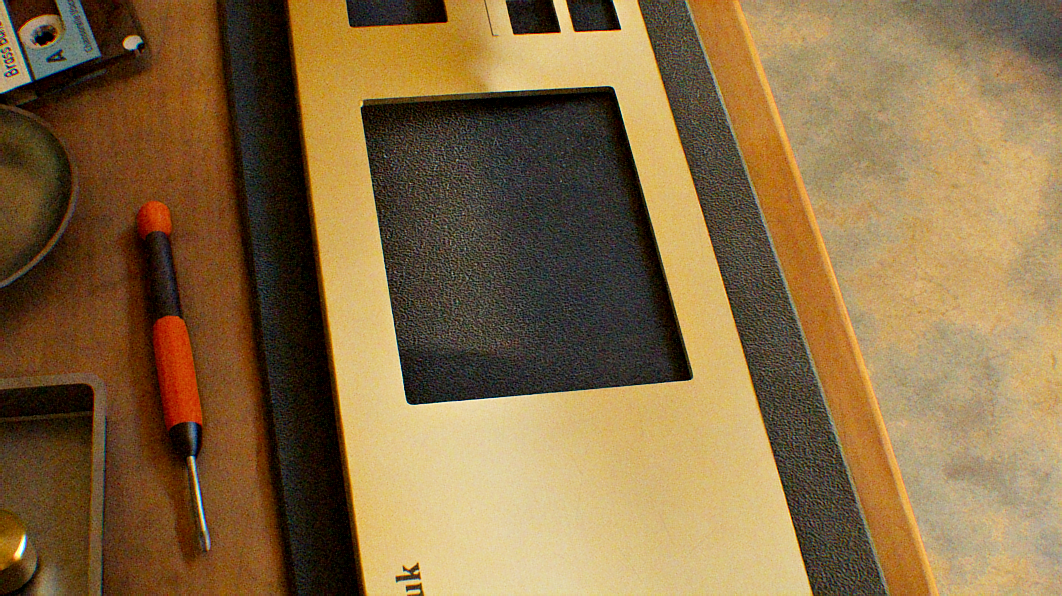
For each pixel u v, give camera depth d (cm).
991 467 148.3
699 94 59.0
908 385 153.3
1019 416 151.4
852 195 165.9
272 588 48.7
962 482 147.5
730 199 56.3
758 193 57.2
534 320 53.5
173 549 49.4
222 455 51.3
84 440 51.4
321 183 54.6
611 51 59.5
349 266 52.8
